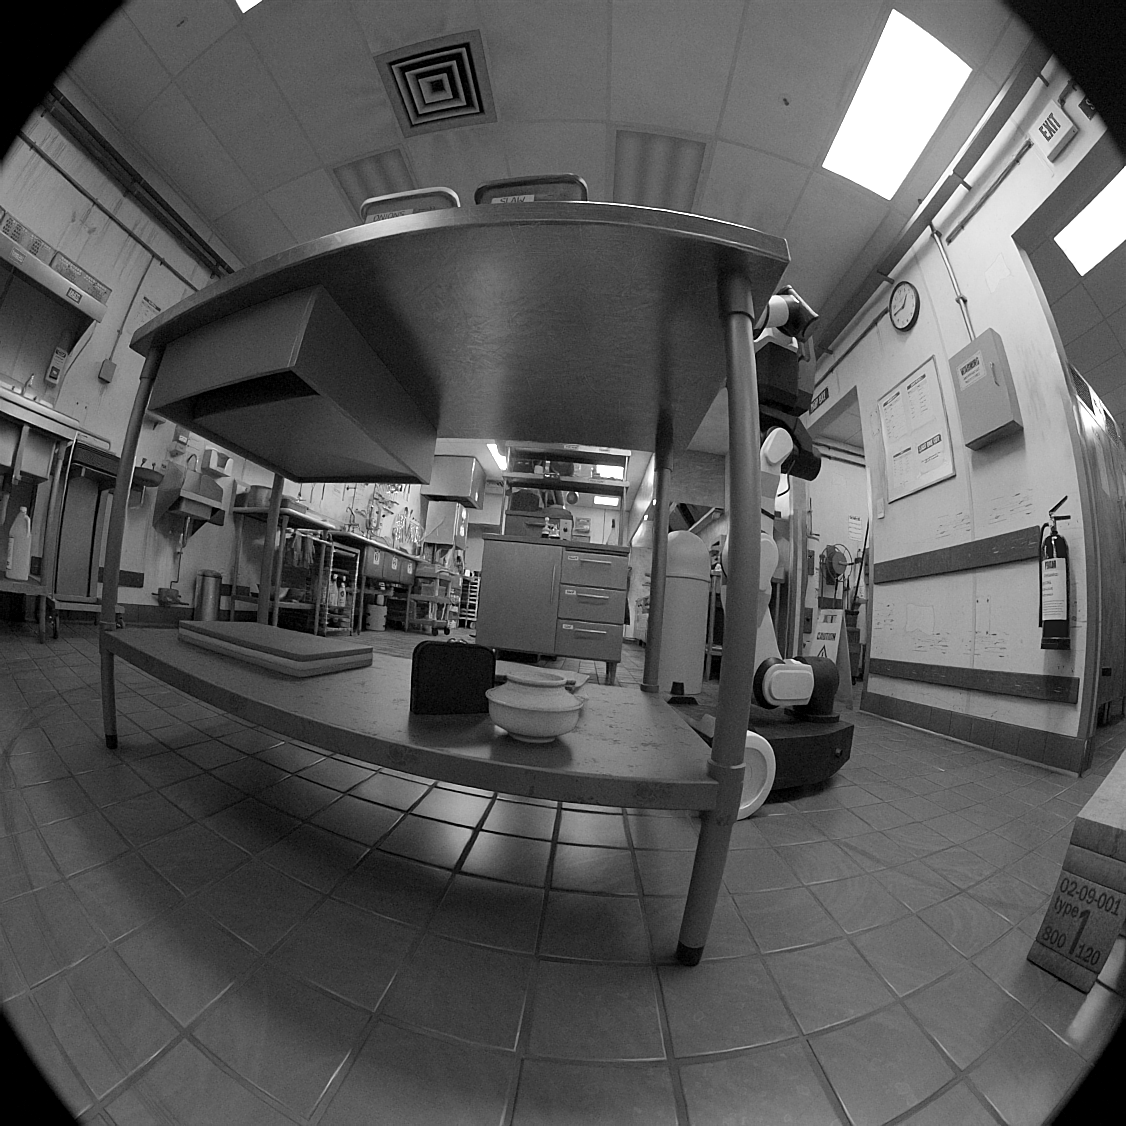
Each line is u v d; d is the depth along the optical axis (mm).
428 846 668
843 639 2336
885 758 1248
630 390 851
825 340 2566
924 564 1702
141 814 392
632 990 380
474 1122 185
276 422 739
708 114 1294
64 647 831
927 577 1691
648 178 1817
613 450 3463
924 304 1470
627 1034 309
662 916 532
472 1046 277
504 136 1589
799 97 997
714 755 445
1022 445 937
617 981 397
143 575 1834
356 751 453
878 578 2154
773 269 439
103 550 1455
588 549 3014
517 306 613
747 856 704
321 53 805
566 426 1071
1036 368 759
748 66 940
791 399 1172
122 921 189
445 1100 203
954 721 1348
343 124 1314
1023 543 967
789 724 1124
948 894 403
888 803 852
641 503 7074
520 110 1418
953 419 1411
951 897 392
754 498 447
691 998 357
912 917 391
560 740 557
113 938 157
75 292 606
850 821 793
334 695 591
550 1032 310
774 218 1855
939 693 1505
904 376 1797
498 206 439
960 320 1204
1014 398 921
